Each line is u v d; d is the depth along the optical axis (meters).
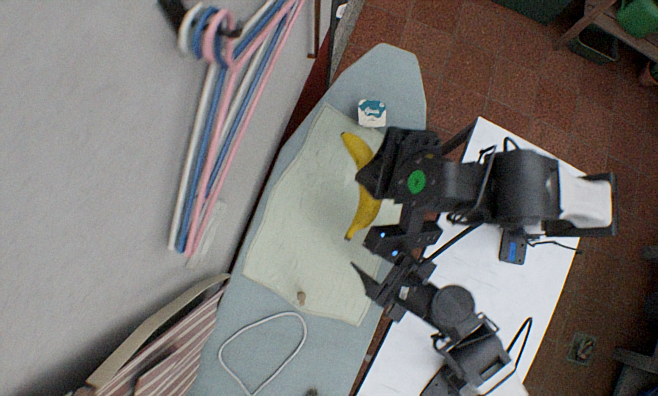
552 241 0.911
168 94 0.353
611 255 1.768
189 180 0.494
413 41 1.938
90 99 0.244
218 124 0.409
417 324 0.898
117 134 0.294
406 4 1.973
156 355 0.501
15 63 0.169
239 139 0.503
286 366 0.874
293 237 0.919
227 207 0.743
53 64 0.197
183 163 0.454
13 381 0.237
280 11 0.465
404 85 0.975
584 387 1.661
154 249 0.457
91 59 0.229
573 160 1.844
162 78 0.331
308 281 0.903
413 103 0.968
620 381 1.544
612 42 1.854
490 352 0.508
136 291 0.442
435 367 0.882
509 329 0.893
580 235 0.519
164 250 0.492
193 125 0.441
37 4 0.167
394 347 0.890
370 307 0.894
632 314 1.717
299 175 0.940
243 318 0.891
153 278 0.485
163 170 0.406
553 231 0.561
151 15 0.274
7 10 0.149
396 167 0.511
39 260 0.243
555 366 1.685
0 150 0.179
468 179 0.395
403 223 0.533
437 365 0.882
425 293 0.565
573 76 1.916
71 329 0.313
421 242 0.553
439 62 1.922
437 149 0.530
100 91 0.252
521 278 0.912
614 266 1.758
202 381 0.867
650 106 1.895
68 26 0.196
